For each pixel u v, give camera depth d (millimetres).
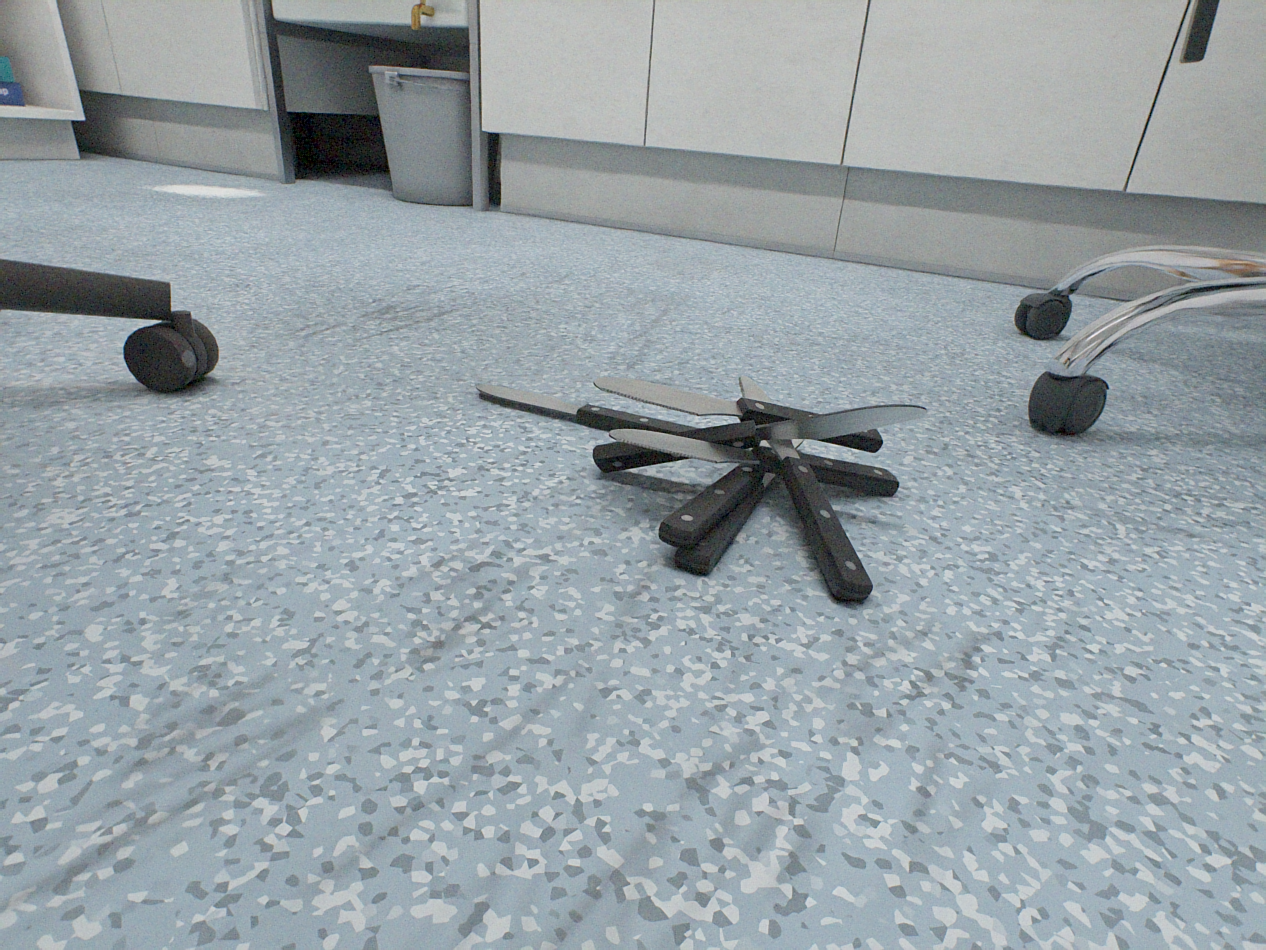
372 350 692
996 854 252
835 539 396
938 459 552
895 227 1288
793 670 329
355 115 2305
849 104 1193
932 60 1125
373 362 662
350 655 319
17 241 1002
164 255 992
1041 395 607
